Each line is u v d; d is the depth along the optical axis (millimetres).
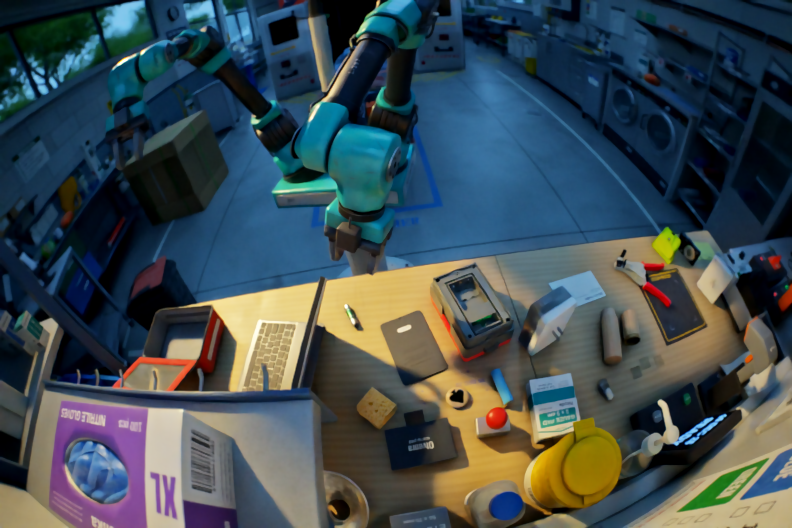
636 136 2311
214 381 593
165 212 2482
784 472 67
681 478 294
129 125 330
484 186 2299
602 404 500
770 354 258
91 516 89
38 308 794
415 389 566
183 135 2052
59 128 1191
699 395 452
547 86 3918
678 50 1521
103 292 1449
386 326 646
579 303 636
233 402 227
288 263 1993
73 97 1249
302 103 4007
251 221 2323
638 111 2129
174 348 643
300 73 4140
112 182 2287
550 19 3543
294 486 186
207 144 2465
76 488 99
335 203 471
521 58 4585
